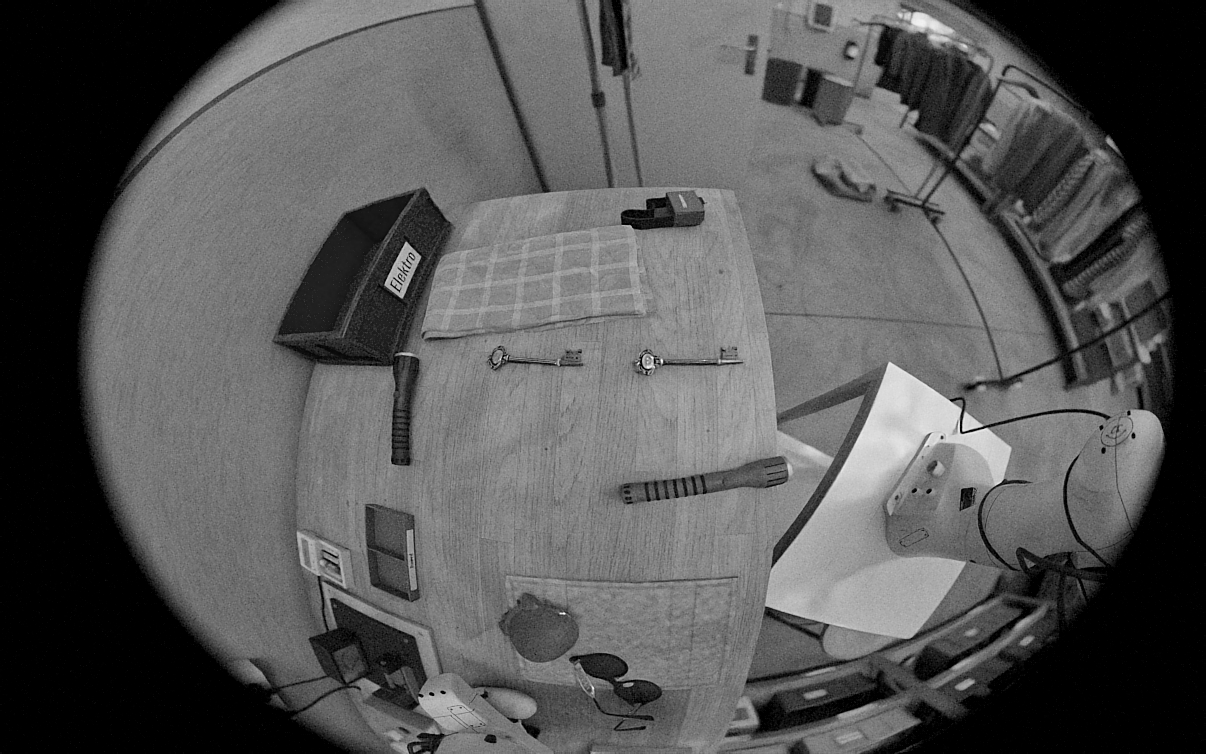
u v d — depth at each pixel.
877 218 1.585
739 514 0.307
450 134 0.703
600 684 0.213
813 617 0.269
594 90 0.596
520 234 0.481
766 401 0.354
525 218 0.497
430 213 0.437
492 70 0.758
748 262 0.430
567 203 0.503
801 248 1.497
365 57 0.263
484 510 0.324
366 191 0.485
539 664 0.229
